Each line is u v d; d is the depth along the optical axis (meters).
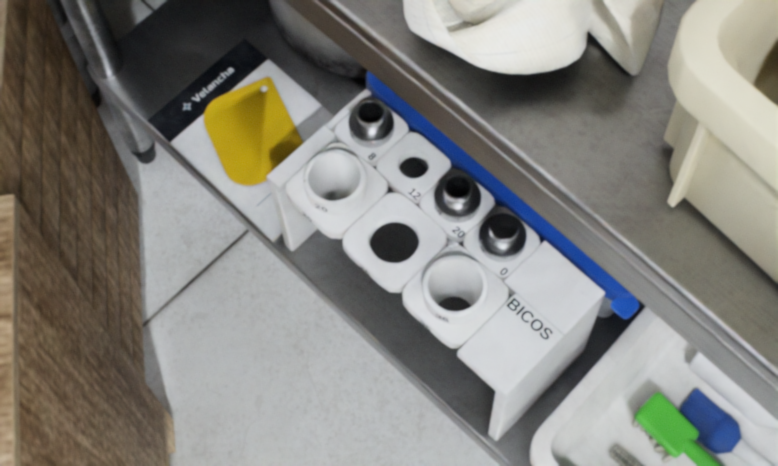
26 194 0.942
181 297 1.452
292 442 1.372
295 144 1.276
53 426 0.869
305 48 1.302
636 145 0.546
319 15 0.609
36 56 1.017
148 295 1.454
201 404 1.394
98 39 1.260
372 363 1.409
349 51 0.612
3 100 0.902
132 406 1.165
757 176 0.467
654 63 0.564
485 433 1.144
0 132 0.885
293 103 1.300
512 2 0.532
